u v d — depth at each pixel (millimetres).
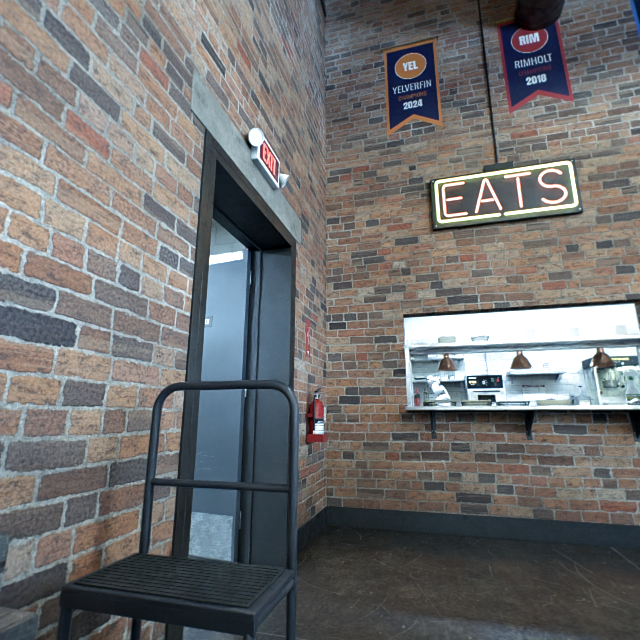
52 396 1021
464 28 4031
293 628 922
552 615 1820
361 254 3780
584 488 2892
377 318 3597
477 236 3518
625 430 2904
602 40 3612
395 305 3579
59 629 828
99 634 1111
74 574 1049
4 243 929
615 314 5867
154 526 1349
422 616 1810
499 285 3374
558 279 3258
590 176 3372
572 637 1639
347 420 3465
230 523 2497
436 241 3610
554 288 3251
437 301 3485
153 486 1107
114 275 1249
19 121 983
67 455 1051
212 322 2891
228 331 2822
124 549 1217
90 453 1121
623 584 2157
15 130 972
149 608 789
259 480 2556
